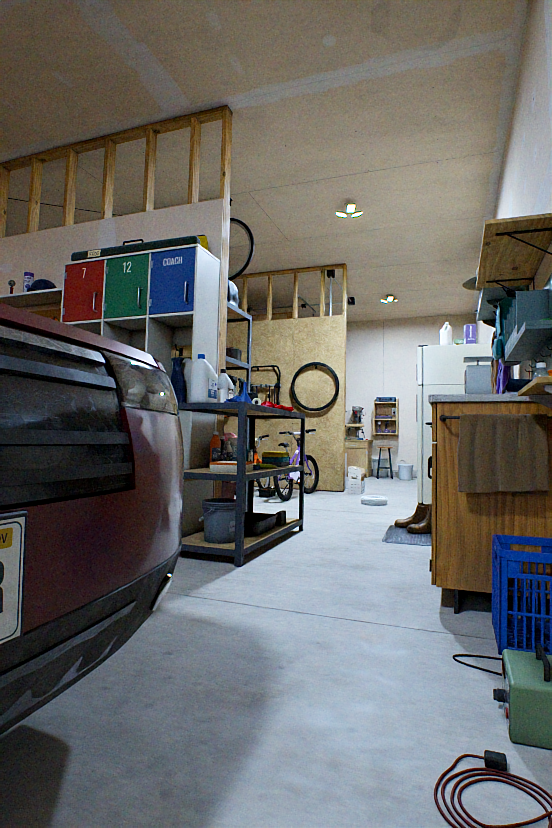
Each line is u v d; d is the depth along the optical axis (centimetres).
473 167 424.1
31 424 68.4
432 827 83.5
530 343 221.6
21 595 60.6
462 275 703.2
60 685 78.8
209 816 85.4
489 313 376.5
